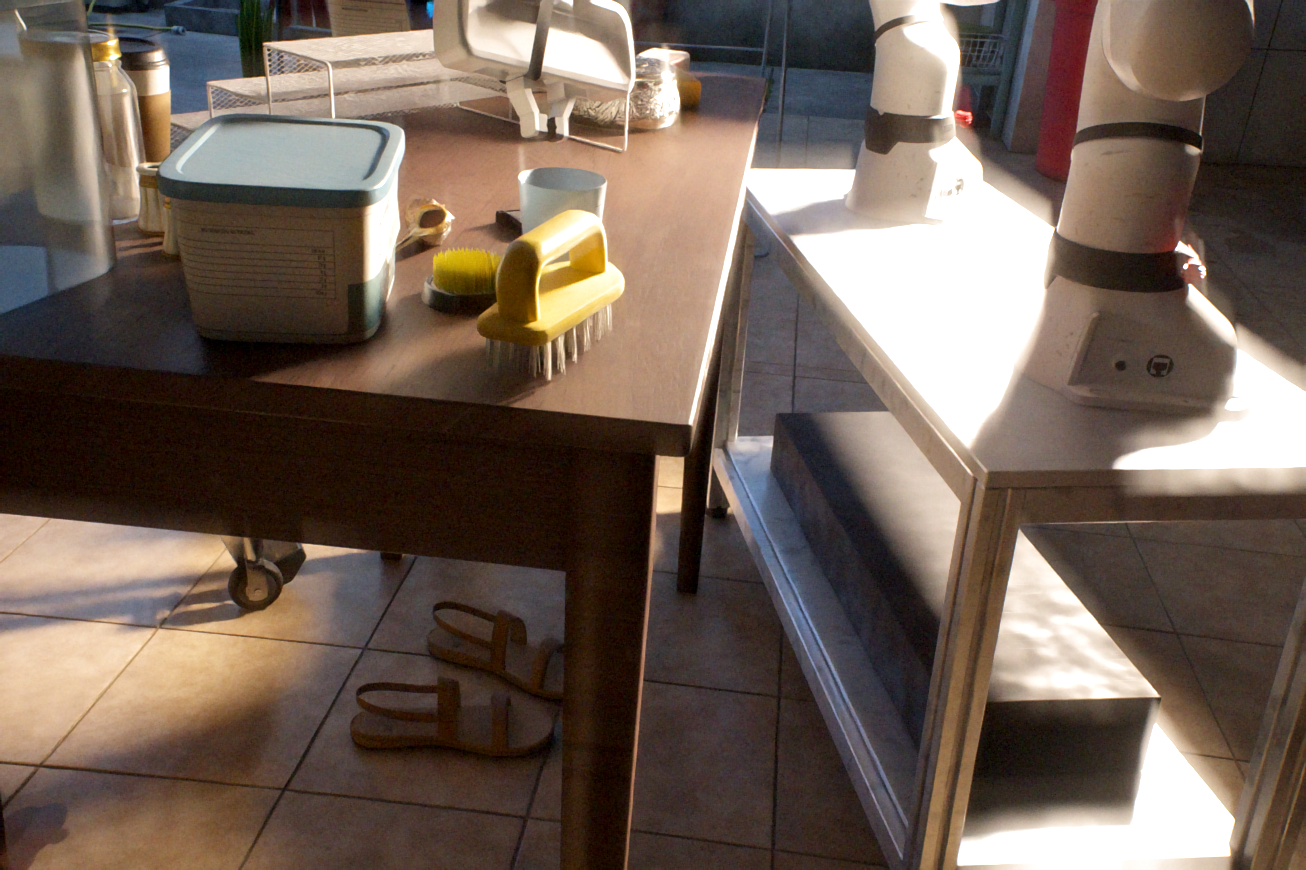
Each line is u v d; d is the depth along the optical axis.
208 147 0.869
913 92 1.796
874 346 1.425
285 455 0.857
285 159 0.857
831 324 1.582
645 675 1.878
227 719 1.747
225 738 1.713
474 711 1.761
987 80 5.197
